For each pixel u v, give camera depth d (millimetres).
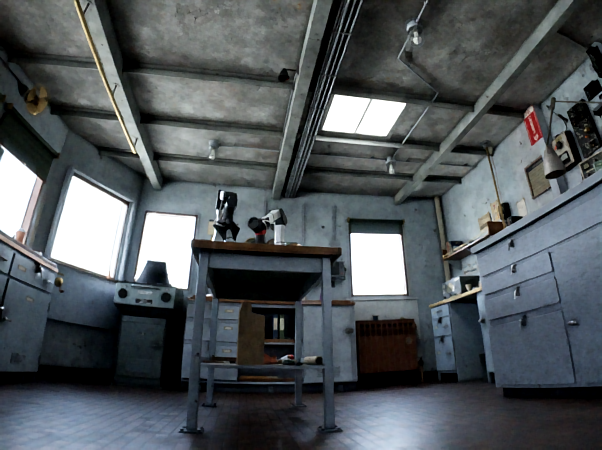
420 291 4724
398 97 3404
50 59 2775
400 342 4192
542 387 1793
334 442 1289
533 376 1868
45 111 2960
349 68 3095
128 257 4104
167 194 4619
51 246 3110
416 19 2632
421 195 5382
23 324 2189
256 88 3263
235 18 2603
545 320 1873
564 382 1647
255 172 4597
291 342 3676
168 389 3161
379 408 2176
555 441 951
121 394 2398
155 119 3567
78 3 2044
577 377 1586
